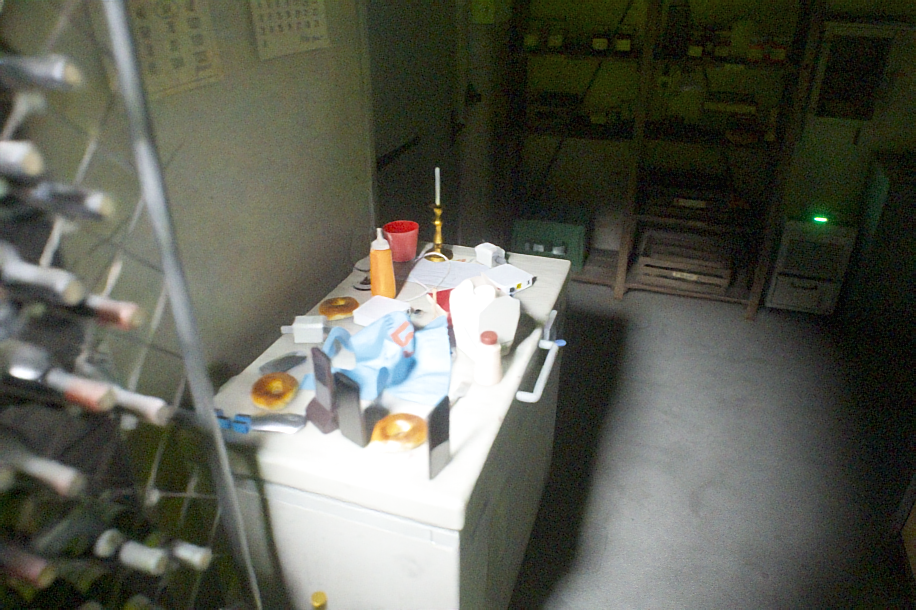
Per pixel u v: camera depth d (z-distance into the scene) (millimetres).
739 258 3674
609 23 3347
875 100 3080
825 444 2496
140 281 1242
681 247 3757
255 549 1342
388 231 1940
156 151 817
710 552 2049
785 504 2224
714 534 2113
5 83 657
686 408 2706
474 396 1344
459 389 1366
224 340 1520
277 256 1678
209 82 1322
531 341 1534
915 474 1878
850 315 3188
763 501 2238
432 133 2591
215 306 1470
